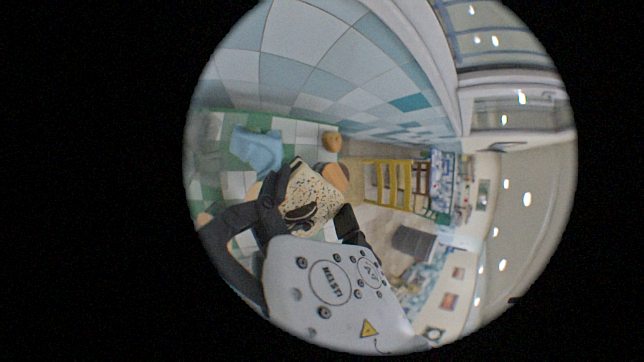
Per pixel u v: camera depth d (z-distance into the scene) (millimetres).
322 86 312
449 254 3517
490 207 3834
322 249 52
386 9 85
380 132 1035
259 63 135
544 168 851
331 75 264
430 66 211
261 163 236
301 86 289
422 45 159
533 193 1144
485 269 2056
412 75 272
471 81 270
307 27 103
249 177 213
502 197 3109
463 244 4405
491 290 1025
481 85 265
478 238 3950
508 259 1215
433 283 2289
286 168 77
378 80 304
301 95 342
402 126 820
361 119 672
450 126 738
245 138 178
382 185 872
